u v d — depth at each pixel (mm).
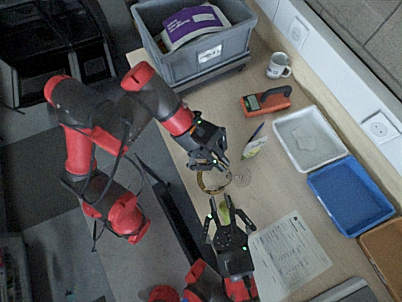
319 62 755
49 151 1848
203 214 778
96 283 1495
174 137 416
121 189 467
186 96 958
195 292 454
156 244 799
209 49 785
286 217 766
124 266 777
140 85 336
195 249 1354
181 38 803
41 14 1568
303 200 785
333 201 777
